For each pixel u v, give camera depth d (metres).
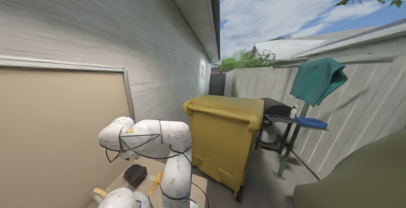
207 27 2.186
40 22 0.414
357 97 1.170
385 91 0.977
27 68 0.349
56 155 0.434
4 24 0.347
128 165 0.828
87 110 0.525
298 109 2.000
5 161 0.327
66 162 0.467
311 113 1.727
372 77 1.077
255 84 2.691
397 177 0.473
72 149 0.483
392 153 0.501
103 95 0.593
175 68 1.672
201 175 1.623
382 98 0.991
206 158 1.419
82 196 0.540
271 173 1.617
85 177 0.545
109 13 0.653
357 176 0.579
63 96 0.438
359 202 0.551
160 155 1.487
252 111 0.908
